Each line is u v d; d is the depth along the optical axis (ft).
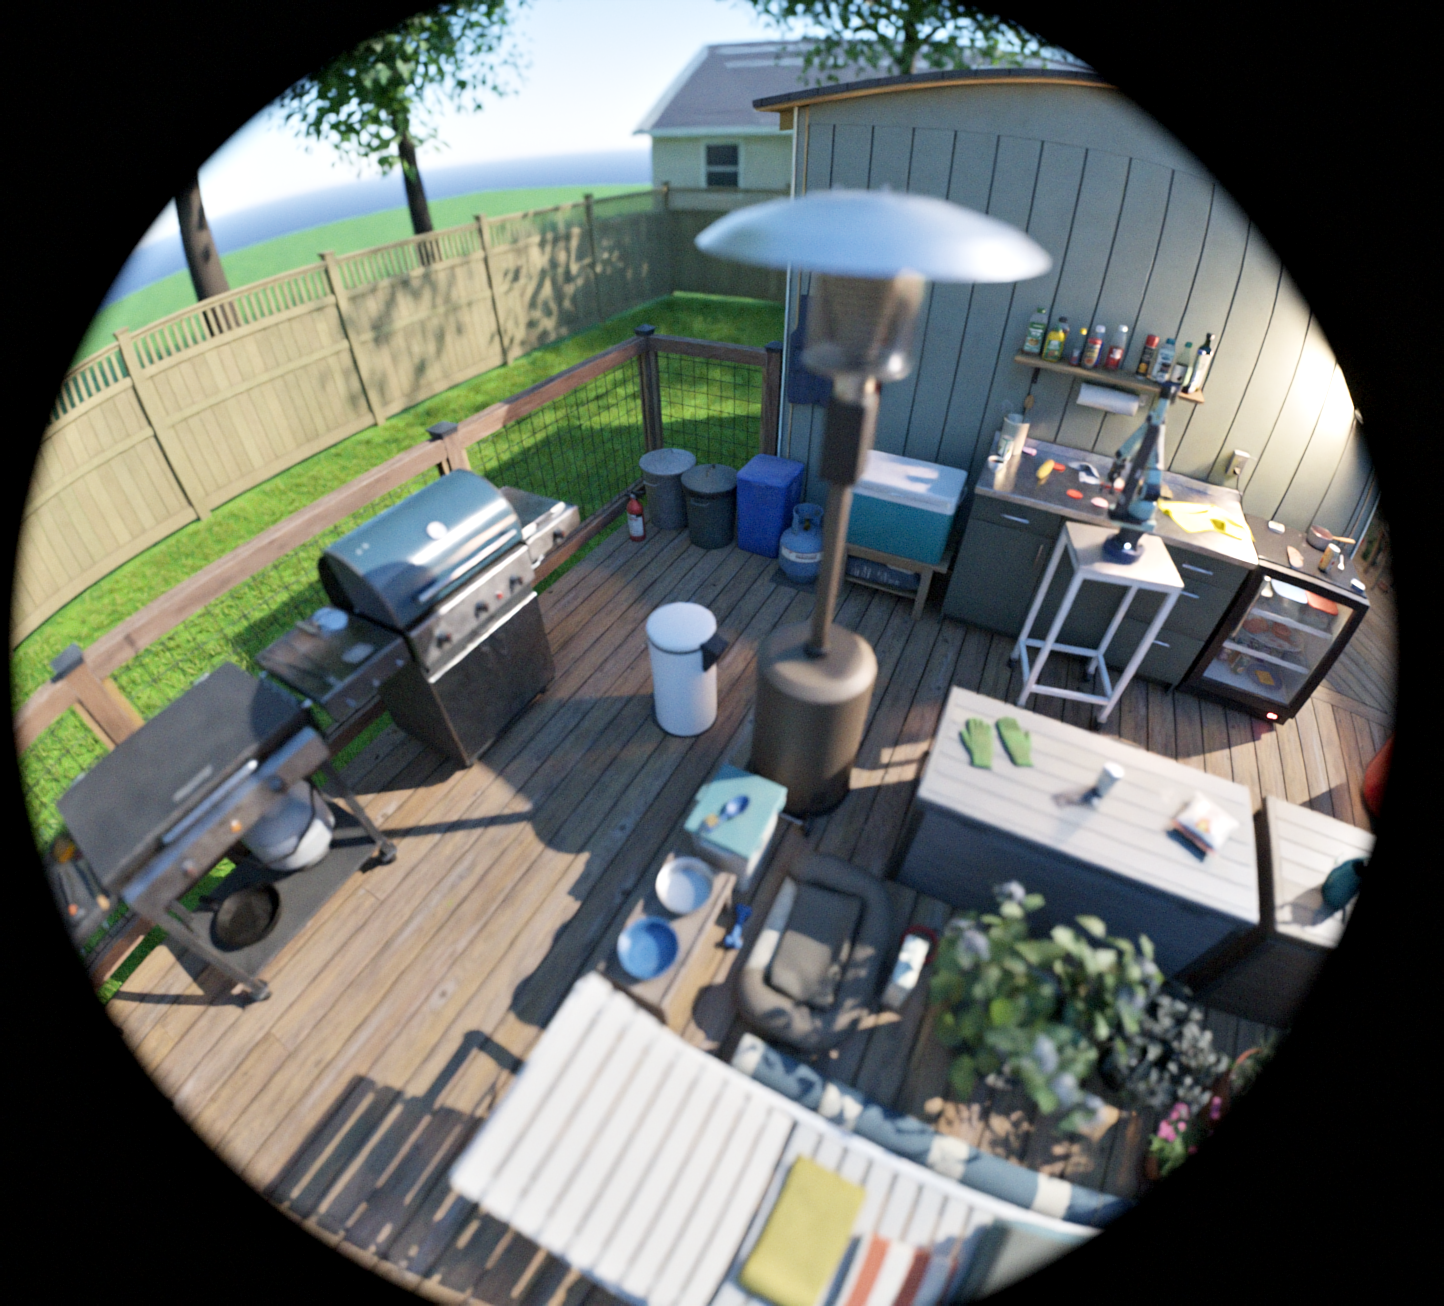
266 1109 5.729
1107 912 6.144
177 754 5.542
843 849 8.143
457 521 7.550
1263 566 7.966
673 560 13.272
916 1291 3.834
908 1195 4.487
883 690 10.276
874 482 10.273
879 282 4.358
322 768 6.511
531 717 10.009
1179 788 6.409
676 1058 4.868
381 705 9.678
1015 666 10.620
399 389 23.662
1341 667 10.325
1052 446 10.209
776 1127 4.887
